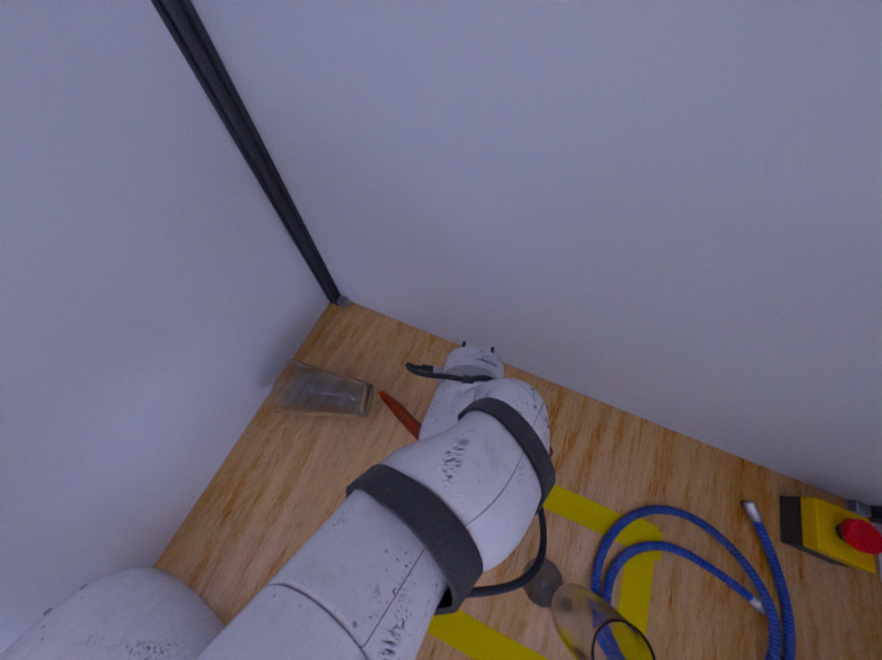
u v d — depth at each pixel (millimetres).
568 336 428
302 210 433
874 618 437
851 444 376
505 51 191
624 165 218
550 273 338
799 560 465
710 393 405
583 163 228
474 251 359
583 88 191
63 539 325
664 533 478
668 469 516
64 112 218
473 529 163
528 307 409
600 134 208
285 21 229
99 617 159
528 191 266
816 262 220
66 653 148
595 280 320
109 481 348
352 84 249
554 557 465
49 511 303
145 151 269
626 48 169
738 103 169
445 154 268
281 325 528
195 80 283
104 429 322
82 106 225
